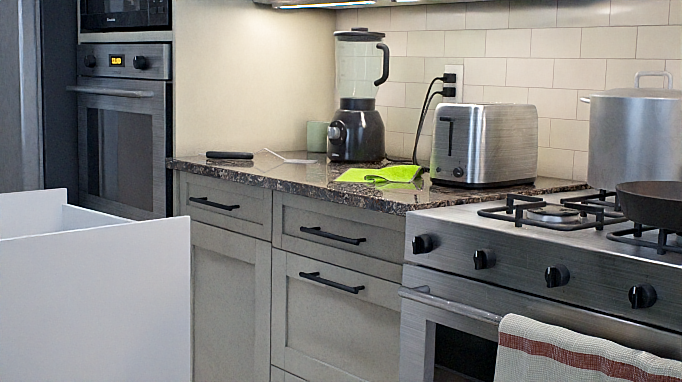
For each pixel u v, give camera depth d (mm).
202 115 2544
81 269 1867
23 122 2880
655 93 1719
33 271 1788
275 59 2690
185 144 2519
